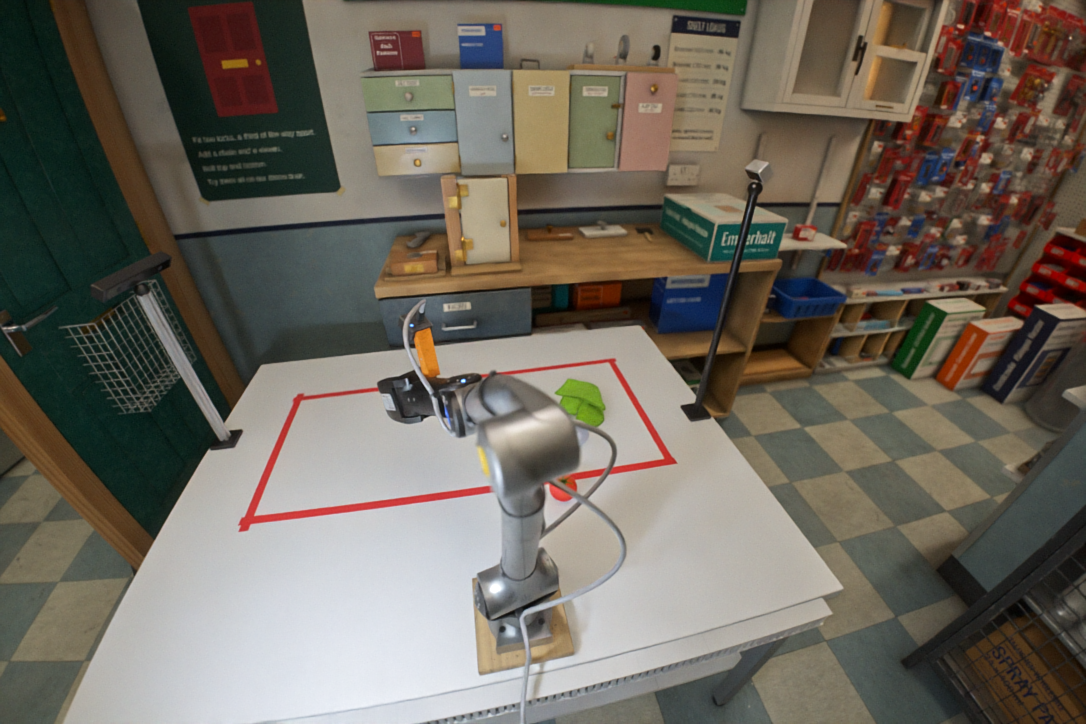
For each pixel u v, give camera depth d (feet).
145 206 4.644
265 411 3.500
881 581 4.443
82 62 3.599
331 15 4.225
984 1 4.966
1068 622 2.477
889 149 6.085
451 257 4.559
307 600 2.173
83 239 3.694
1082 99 5.920
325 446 3.162
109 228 4.046
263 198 5.133
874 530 5.009
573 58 4.902
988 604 2.909
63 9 3.288
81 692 1.686
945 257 7.358
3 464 5.502
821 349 7.462
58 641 3.711
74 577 4.325
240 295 5.771
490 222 4.423
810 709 3.460
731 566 2.353
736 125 5.690
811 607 2.143
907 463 5.940
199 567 2.297
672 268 4.731
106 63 3.970
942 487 5.532
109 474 3.788
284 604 2.148
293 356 6.476
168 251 5.029
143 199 4.613
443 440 3.231
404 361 4.160
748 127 5.732
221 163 4.807
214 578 2.247
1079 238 6.466
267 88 4.482
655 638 2.035
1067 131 6.516
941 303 7.169
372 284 6.065
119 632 1.949
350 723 1.719
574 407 3.478
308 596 2.192
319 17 4.212
